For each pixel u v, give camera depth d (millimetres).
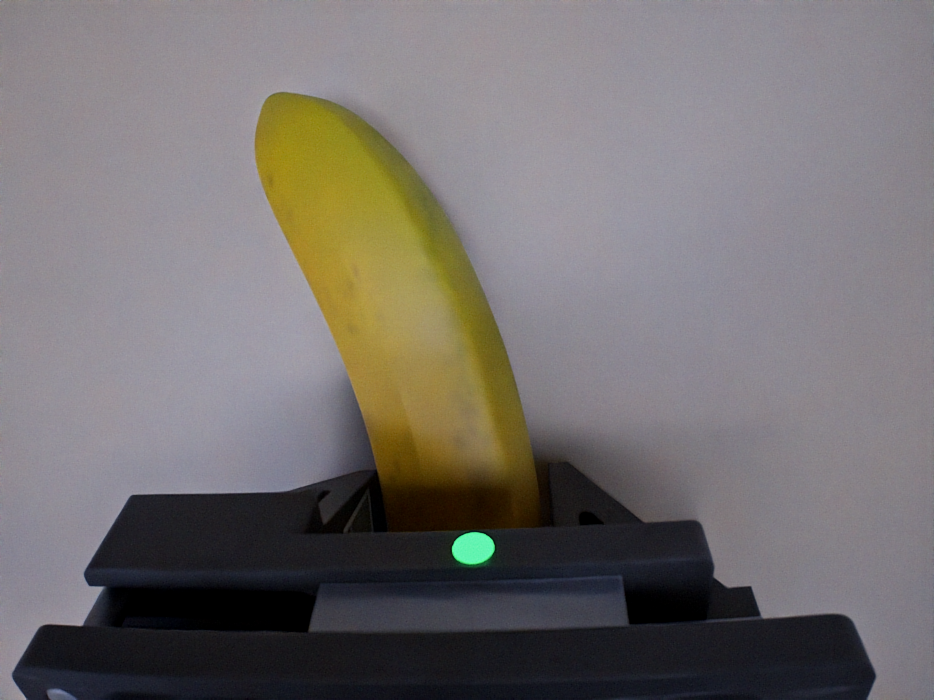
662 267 151
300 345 161
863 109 143
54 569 175
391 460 133
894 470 151
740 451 154
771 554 156
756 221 148
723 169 147
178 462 167
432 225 131
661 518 157
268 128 135
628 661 77
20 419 170
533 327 155
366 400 133
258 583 96
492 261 154
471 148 152
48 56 159
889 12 140
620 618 85
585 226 151
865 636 156
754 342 151
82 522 172
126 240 162
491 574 92
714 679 75
